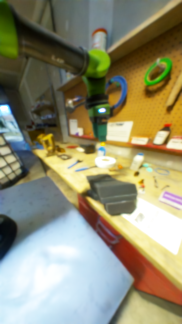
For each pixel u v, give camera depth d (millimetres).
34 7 866
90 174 615
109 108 248
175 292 280
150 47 473
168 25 394
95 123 350
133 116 672
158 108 549
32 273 197
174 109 502
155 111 566
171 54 433
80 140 1389
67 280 187
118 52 537
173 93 451
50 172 1823
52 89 1342
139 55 515
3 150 1500
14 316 154
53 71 1178
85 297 168
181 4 323
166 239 262
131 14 488
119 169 667
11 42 117
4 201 388
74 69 189
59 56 157
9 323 148
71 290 176
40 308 160
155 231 281
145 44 481
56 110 1520
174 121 521
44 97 1651
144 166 699
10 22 105
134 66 551
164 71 440
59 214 324
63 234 265
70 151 1139
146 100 576
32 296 171
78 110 1101
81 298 167
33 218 313
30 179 1877
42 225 291
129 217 325
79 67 188
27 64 1645
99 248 233
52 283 184
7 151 1569
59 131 1788
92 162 800
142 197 415
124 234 293
